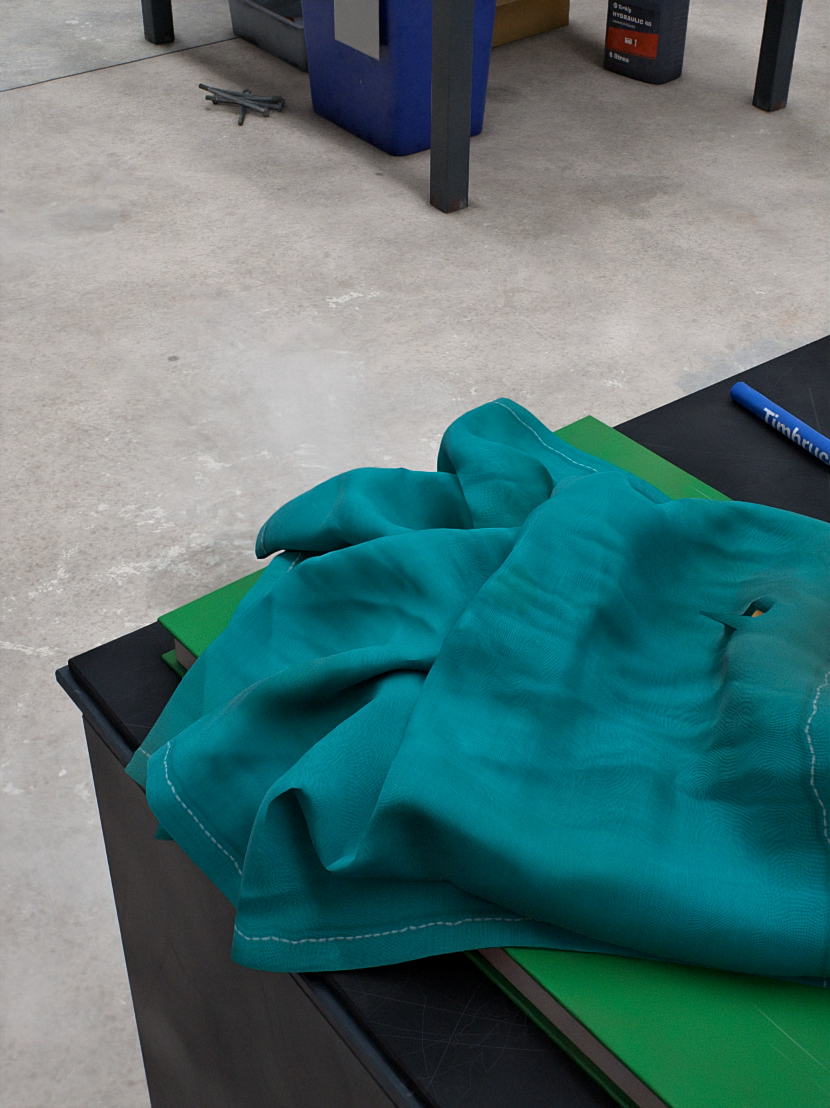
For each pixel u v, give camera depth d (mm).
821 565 472
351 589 495
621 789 428
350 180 3282
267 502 2330
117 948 1661
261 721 462
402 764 424
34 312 2804
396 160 3369
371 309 2821
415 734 434
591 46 3967
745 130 3521
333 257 2989
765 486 630
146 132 3488
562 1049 414
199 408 2543
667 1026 398
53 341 2719
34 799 1836
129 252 3001
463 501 537
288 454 2435
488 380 2621
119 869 573
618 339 2738
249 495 2344
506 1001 427
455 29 2923
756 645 440
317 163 3353
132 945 601
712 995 406
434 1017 423
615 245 3040
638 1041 394
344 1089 446
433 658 463
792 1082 385
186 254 2996
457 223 3115
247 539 2254
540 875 407
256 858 434
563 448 589
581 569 458
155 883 538
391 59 3234
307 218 3130
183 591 2156
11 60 3859
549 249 3023
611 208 3178
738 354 2698
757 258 2999
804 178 3307
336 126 3523
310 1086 473
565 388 2602
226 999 516
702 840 426
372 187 3254
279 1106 510
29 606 2127
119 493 2346
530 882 408
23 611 2118
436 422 2513
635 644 464
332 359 2675
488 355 2689
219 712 471
